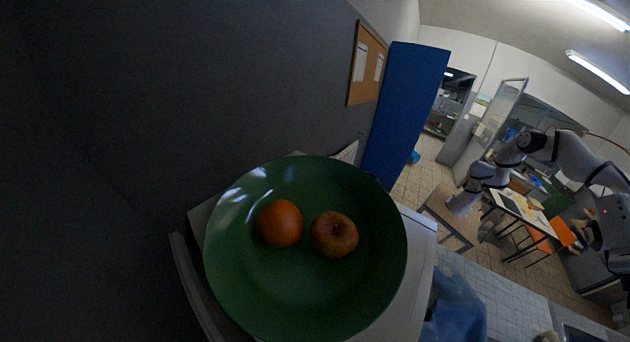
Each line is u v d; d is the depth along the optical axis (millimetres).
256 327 69
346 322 82
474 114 1856
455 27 1332
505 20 619
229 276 108
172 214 235
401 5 751
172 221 238
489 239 1167
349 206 241
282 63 329
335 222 175
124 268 73
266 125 387
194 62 173
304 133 554
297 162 266
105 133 93
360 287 125
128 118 119
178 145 211
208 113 240
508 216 1434
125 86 99
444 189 879
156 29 98
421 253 194
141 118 137
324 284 140
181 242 240
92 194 70
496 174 462
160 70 134
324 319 90
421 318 114
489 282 272
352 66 593
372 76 846
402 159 1343
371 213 212
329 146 793
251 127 348
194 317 124
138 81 113
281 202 185
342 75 583
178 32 126
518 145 296
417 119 1078
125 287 59
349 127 919
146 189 174
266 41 262
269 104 362
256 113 342
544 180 1091
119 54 73
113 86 84
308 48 367
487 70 1376
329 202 255
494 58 1221
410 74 938
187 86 184
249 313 80
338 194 260
